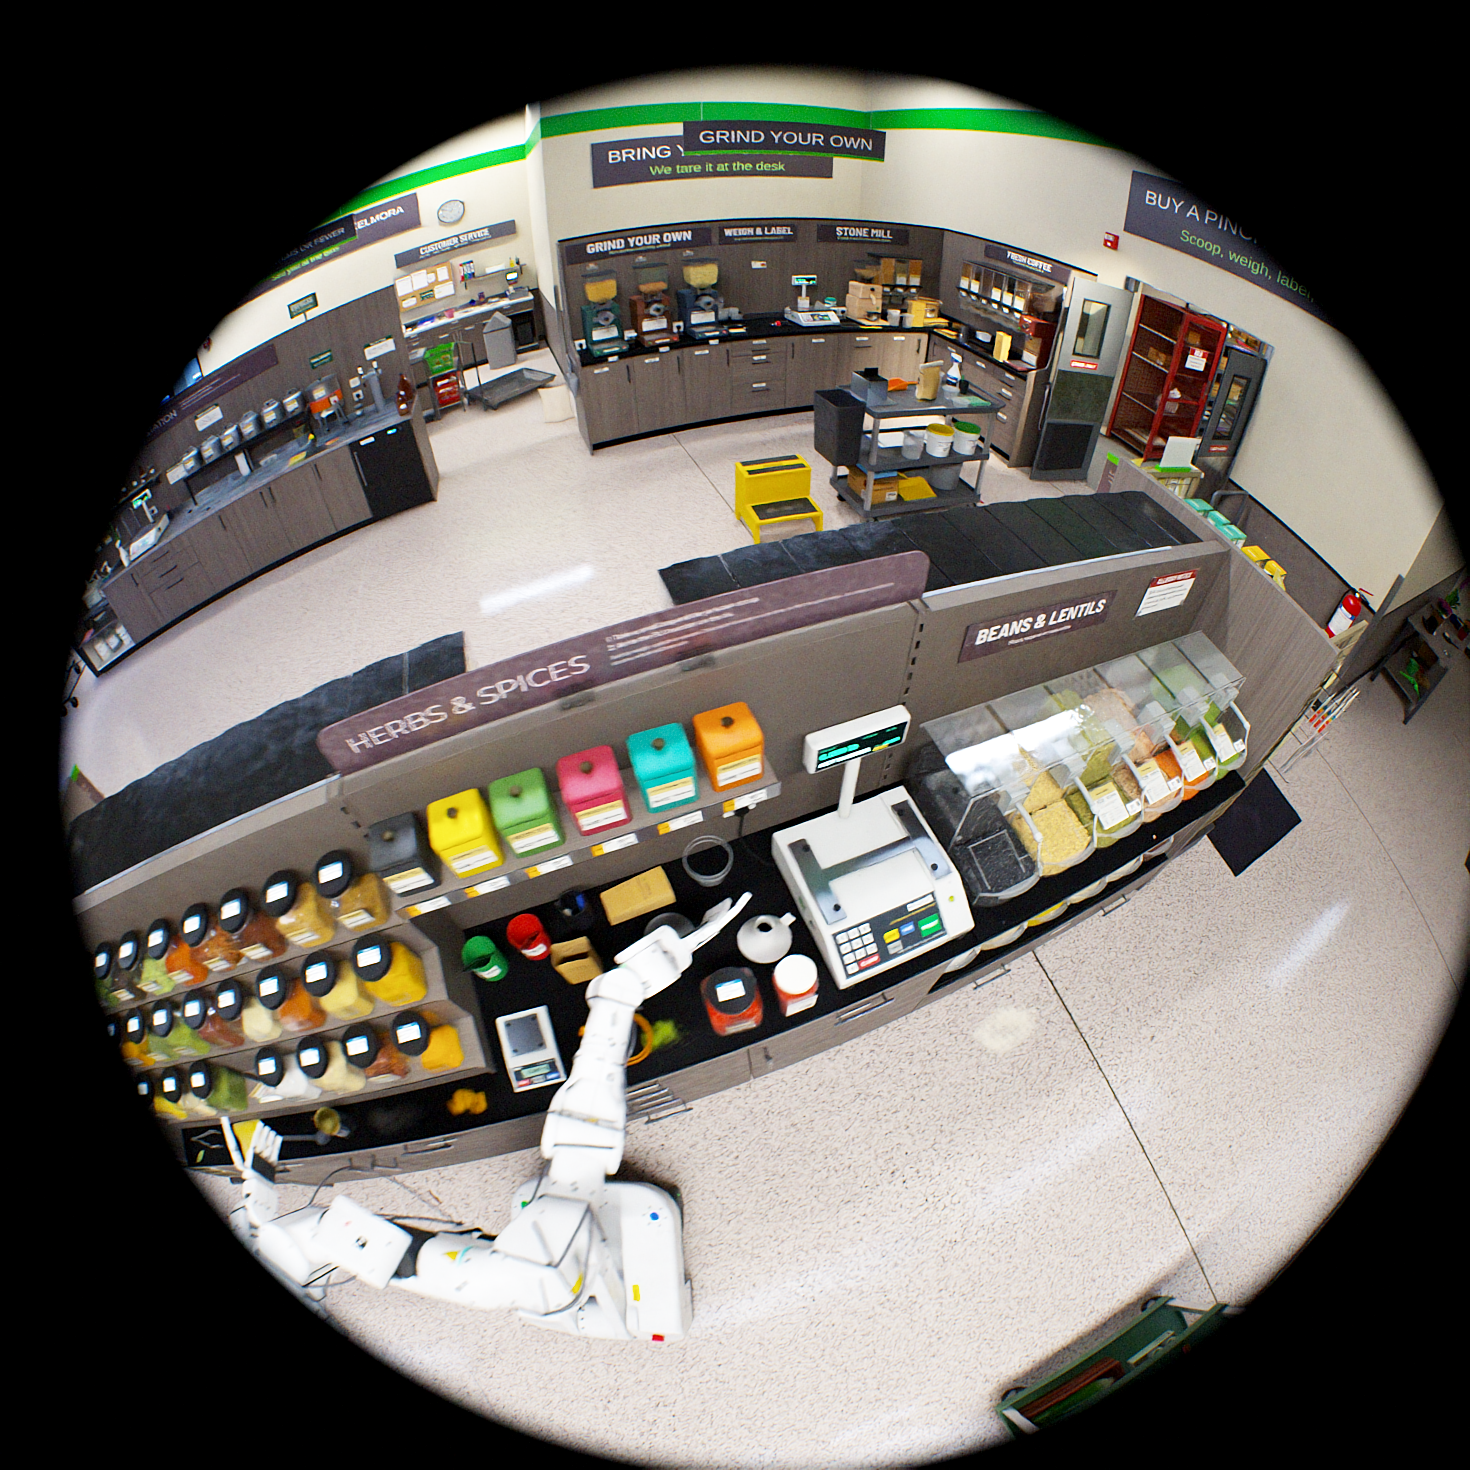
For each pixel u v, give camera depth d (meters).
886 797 1.626
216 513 3.350
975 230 4.199
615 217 4.687
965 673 1.530
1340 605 2.745
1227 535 1.849
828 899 1.447
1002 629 1.432
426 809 1.132
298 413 3.452
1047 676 1.713
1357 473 2.295
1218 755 1.670
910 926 1.457
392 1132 1.162
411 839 1.033
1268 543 3.243
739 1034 1.387
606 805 1.138
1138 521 1.677
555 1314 0.587
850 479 4.090
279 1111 1.089
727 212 5.062
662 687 1.161
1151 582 1.541
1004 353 4.295
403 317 6.194
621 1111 0.922
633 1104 1.665
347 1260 0.454
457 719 1.048
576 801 1.097
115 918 0.848
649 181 4.427
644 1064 1.335
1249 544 3.411
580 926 1.505
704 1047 1.366
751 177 4.730
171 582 3.458
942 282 4.966
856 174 4.965
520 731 1.092
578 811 1.122
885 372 5.186
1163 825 1.725
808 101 3.925
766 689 1.285
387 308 3.342
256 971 1.046
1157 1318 1.294
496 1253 0.593
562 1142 0.836
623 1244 1.449
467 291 6.374
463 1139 1.411
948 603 1.314
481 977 1.434
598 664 1.101
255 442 3.540
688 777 1.173
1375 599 2.532
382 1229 0.518
